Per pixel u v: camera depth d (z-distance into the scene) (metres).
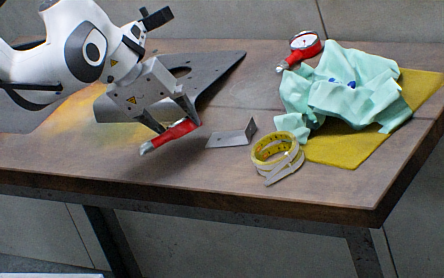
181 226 3.051
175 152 2.197
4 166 2.350
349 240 1.982
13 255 3.580
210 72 2.372
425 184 2.517
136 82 2.074
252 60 2.411
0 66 1.947
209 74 2.362
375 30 2.336
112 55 2.017
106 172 2.211
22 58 1.977
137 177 2.163
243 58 2.430
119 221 3.180
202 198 2.077
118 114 2.349
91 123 2.391
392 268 2.730
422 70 2.178
